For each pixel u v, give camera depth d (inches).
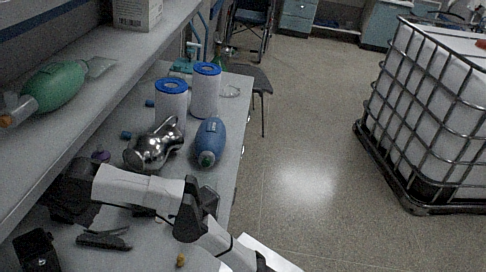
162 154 46.52
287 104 148.68
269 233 88.09
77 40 44.39
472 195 101.23
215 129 51.70
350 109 153.59
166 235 40.26
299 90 162.30
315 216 95.53
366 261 85.21
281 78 170.84
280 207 96.35
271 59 190.36
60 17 40.15
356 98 164.22
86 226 32.66
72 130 28.60
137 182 27.94
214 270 37.40
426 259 88.28
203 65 59.63
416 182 99.86
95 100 32.99
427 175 96.48
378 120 121.79
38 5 19.58
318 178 109.60
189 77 69.61
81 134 28.20
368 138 125.65
